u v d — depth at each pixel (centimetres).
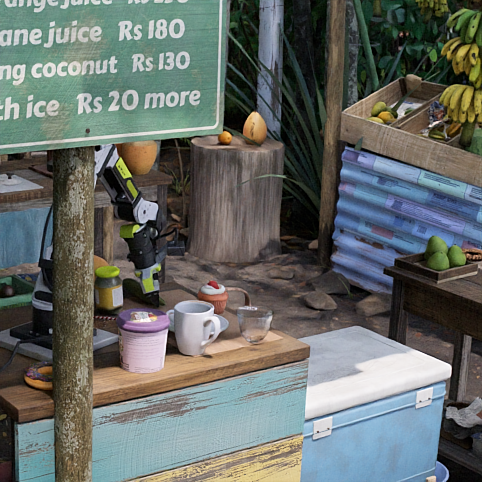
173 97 227.0
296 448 272.4
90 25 214.2
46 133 214.0
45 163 487.4
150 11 220.3
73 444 233.2
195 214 665.9
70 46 212.9
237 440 261.8
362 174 610.7
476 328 356.7
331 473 294.3
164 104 226.2
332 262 624.9
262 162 647.4
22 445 231.8
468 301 354.3
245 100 746.7
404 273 379.9
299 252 677.2
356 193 613.8
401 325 386.6
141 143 463.5
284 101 812.6
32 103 211.3
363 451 299.0
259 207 653.2
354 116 618.1
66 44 212.4
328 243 641.9
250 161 645.0
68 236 223.3
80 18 212.8
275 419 266.7
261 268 644.6
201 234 662.8
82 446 234.0
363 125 611.9
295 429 270.8
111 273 282.6
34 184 446.6
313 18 761.1
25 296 451.5
